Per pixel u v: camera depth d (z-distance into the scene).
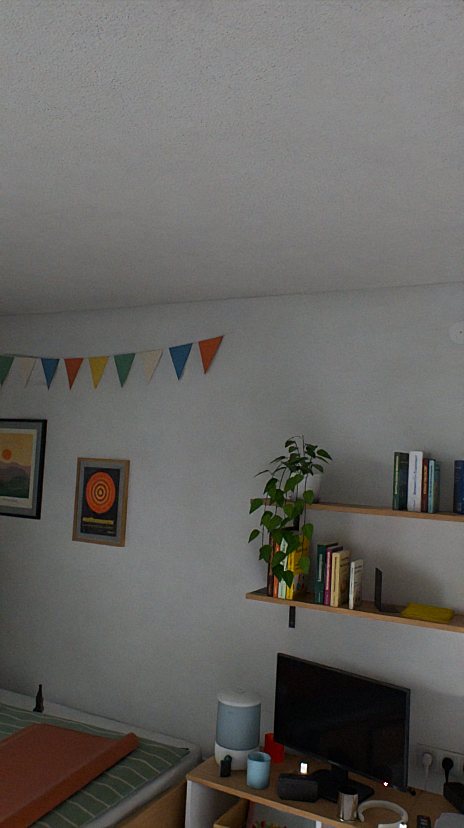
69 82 1.306
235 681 2.831
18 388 3.561
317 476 2.588
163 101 1.358
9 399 3.585
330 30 1.109
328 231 2.064
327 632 2.663
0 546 3.525
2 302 3.312
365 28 1.099
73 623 3.257
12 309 3.466
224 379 2.980
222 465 2.948
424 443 2.550
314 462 2.749
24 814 2.018
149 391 3.164
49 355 3.478
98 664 3.167
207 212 1.957
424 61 1.180
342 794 2.180
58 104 1.391
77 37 1.163
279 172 1.662
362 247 2.197
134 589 3.108
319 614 2.685
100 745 2.592
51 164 1.685
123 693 3.088
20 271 2.716
